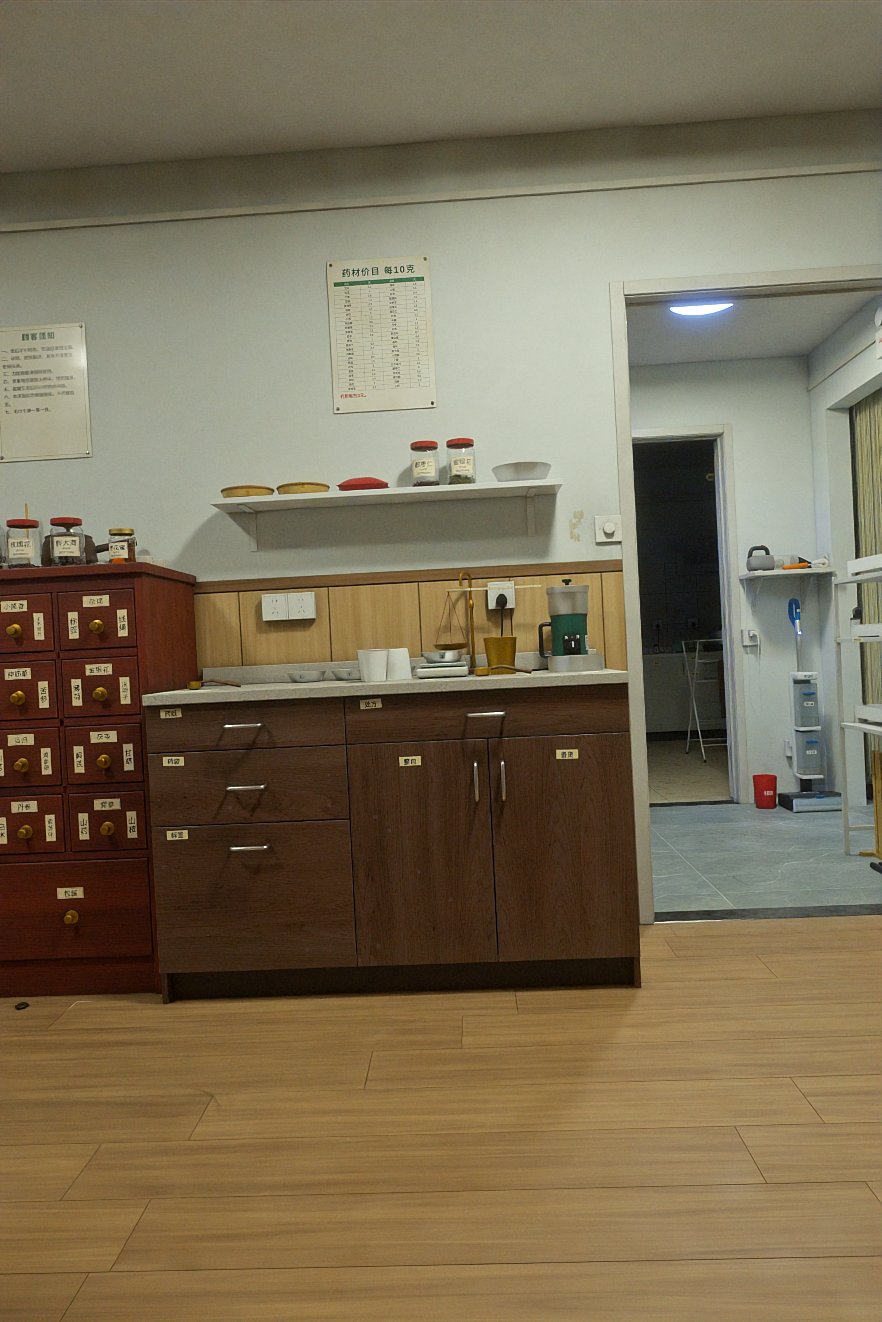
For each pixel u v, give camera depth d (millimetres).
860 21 2411
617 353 2850
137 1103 1861
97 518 2937
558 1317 1211
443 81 2576
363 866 2353
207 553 2923
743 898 3100
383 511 2898
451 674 2522
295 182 2897
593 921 2330
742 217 2839
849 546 4621
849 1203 1421
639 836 2866
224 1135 1718
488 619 2884
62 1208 1511
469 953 2344
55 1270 1356
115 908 2474
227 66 2465
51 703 2475
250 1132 1725
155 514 2929
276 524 2913
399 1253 1356
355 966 2358
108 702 2468
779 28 2422
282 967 2366
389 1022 2206
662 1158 1570
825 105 2787
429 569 2890
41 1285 1324
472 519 2886
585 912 2330
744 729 4842
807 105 2782
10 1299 1298
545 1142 1639
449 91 2624
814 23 2409
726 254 2842
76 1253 1393
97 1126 1776
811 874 3364
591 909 2330
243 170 2903
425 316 2880
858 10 2367
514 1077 1892
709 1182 1494
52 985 2499
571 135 2858
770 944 2626
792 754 4735
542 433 2873
